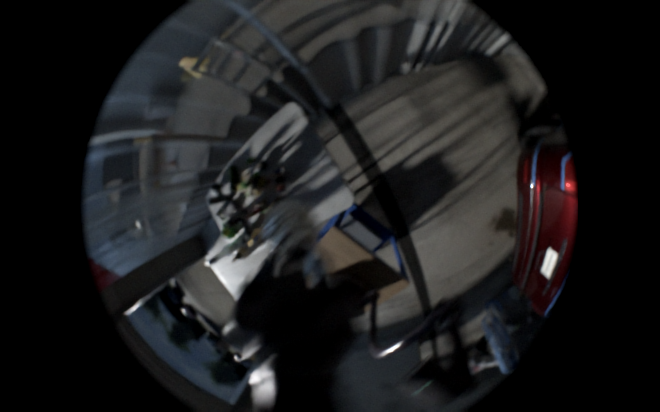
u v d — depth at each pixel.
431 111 0.922
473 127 0.818
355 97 1.063
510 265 0.926
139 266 0.845
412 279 1.424
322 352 0.051
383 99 1.010
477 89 0.641
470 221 1.065
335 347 0.056
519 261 0.524
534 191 0.315
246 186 0.450
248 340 0.057
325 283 0.111
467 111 0.789
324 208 0.617
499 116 0.627
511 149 0.670
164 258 1.451
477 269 1.139
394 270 0.639
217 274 2.557
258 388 1.130
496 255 1.010
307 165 0.584
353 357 1.796
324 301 0.091
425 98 0.898
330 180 0.578
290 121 0.547
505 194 0.837
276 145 0.592
